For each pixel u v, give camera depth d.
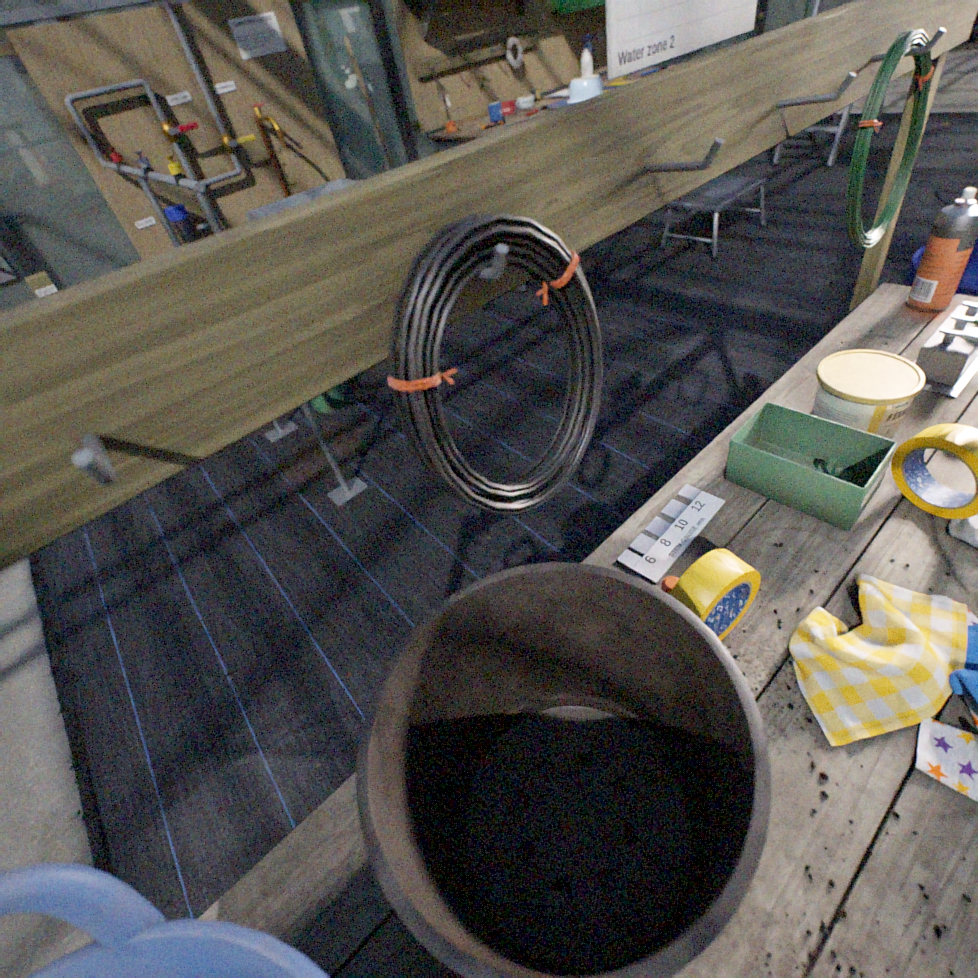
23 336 0.226
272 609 1.772
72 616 1.898
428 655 0.426
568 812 0.481
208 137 2.452
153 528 2.194
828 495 0.654
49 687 1.687
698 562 0.539
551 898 0.437
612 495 1.905
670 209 3.272
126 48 2.157
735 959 0.400
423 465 0.355
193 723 1.510
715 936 0.259
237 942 0.266
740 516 0.711
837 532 0.667
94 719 1.572
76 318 0.235
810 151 4.508
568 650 0.496
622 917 0.421
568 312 0.380
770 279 2.921
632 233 3.775
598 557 0.699
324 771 1.352
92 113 2.166
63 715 1.600
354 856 0.491
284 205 2.705
